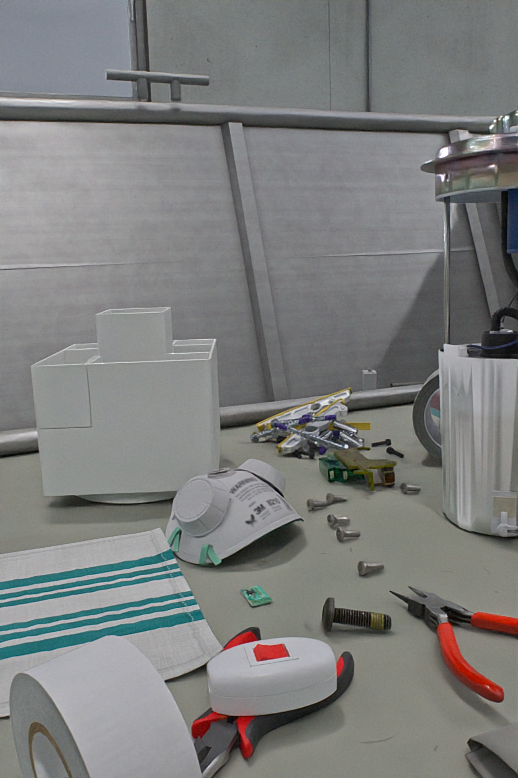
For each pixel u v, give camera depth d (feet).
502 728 0.933
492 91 11.604
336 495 1.950
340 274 3.752
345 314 3.710
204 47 9.653
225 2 9.651
